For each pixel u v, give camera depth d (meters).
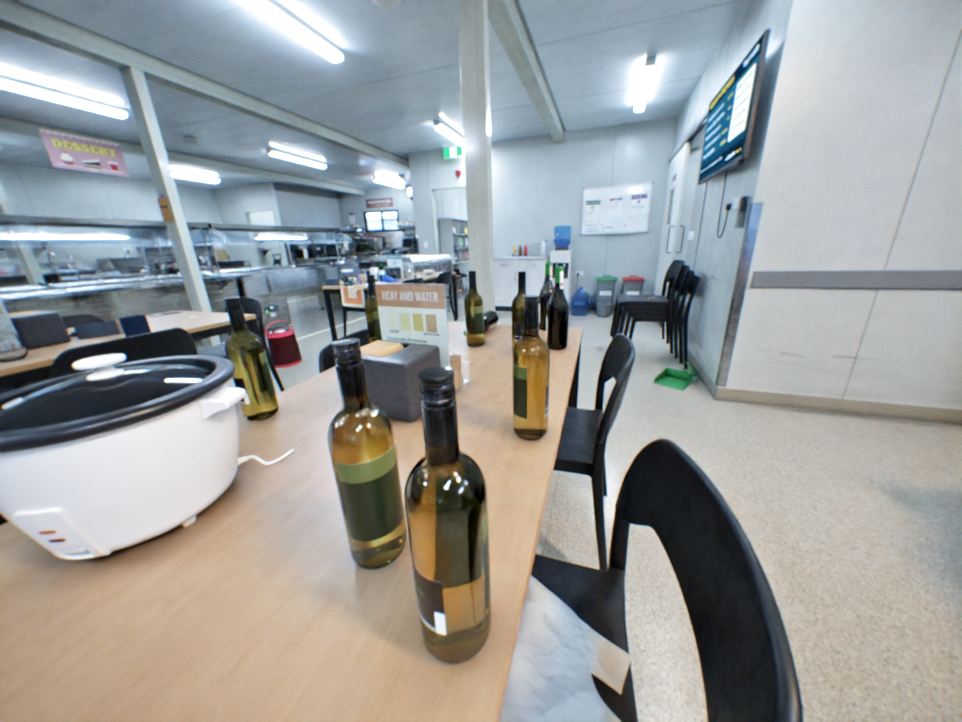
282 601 0.390
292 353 3.348
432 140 5.215
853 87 1.718
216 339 3.371
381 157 5.593
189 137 4.703
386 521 0.405
